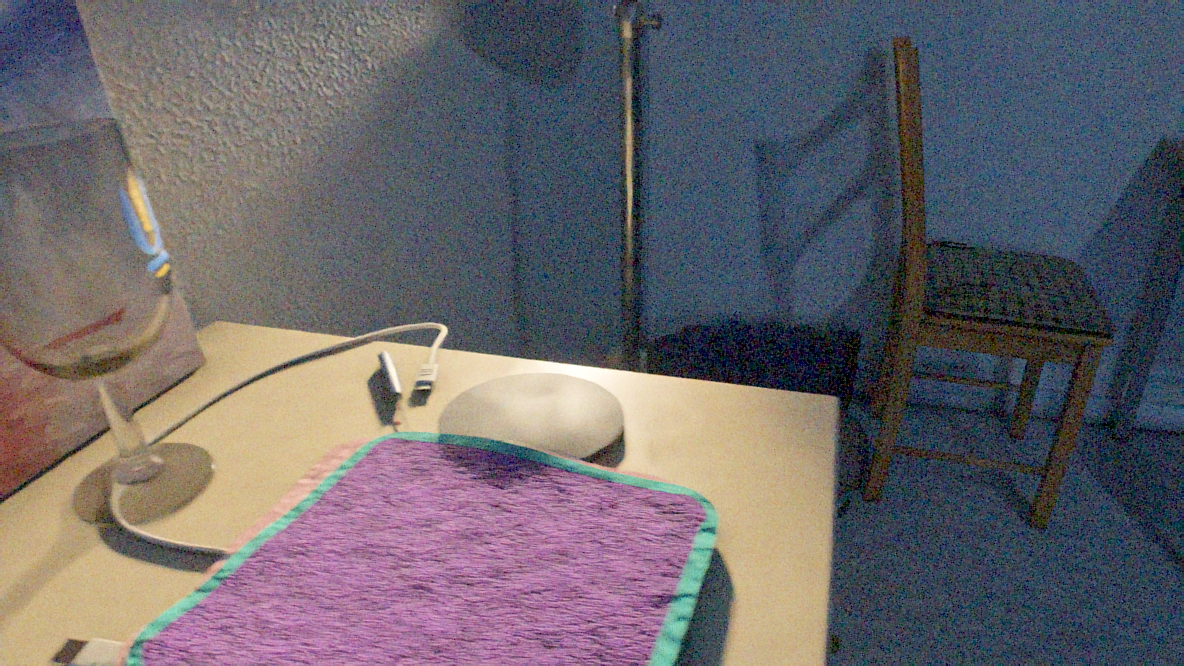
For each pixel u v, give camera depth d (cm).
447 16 88.3
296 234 67.0
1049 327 132.5
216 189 56.7
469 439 36.6
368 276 79.3
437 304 95.0
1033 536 146.0
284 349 50.0
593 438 38.4
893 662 119.9
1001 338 135.7
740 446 38.5
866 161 175.9
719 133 183.6
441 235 94.0
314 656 24.8
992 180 168.7
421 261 89.9
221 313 58.9
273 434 40.3
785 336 183.6
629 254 87.0
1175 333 169.2
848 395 193.9
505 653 25.3
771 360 179.8
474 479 34.5
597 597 27.7
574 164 140.7
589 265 157.1
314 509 32.7
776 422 40.4
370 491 33.9
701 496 33.3
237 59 56.8
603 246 165.8
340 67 69.9
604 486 34.0
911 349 142.3
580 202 146.7
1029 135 162.0
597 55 146.7
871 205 179.9
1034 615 126.7
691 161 188.7
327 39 67.4
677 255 200.4
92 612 28.0
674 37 176.9
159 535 32.5
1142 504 152.6
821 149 177.9
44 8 37.3
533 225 124.0
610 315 177.9
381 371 46.8
